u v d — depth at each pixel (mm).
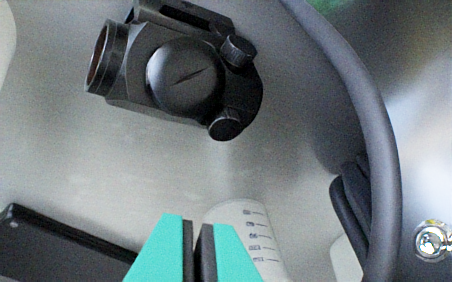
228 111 181
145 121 282
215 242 69
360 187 289
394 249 113
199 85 171
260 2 227
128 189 331
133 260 388
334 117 295
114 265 382
